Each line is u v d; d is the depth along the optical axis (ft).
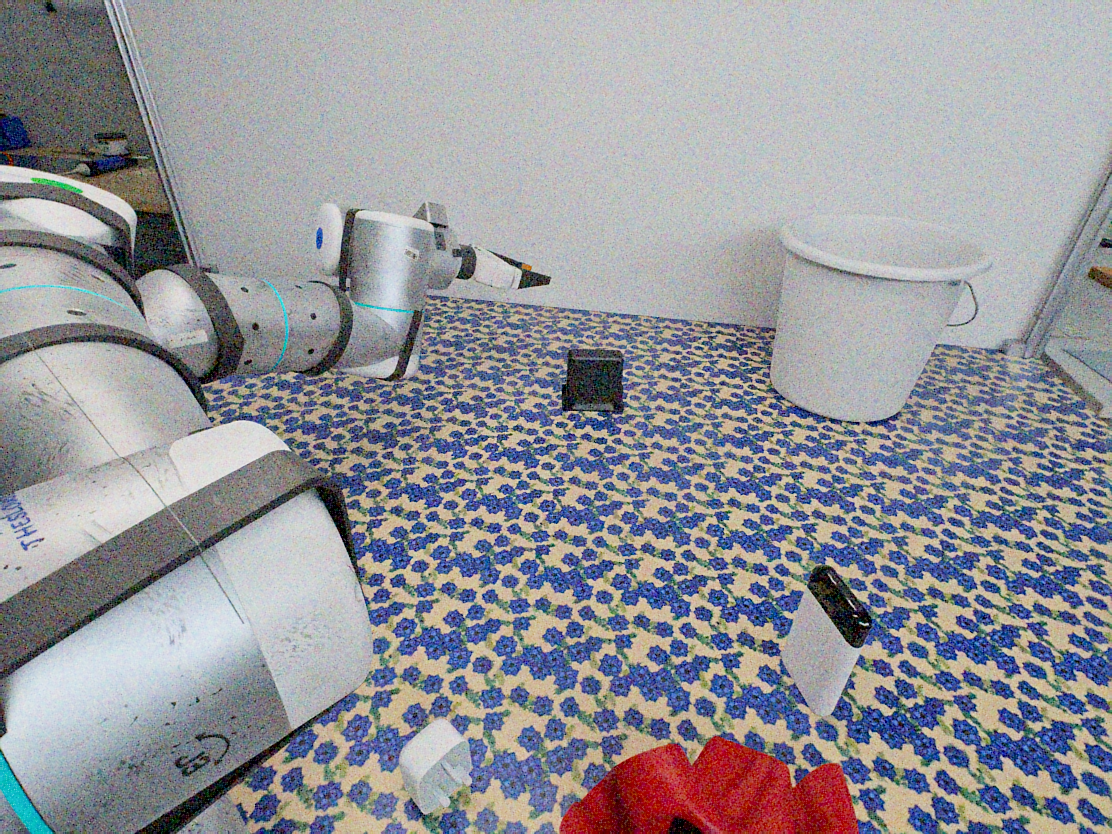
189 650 0.581
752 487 2.825
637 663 2.038
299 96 4.083
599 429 3.199
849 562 2.444
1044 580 2.390
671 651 2.080
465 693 1.935
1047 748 1.835
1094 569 2.445
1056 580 2.392
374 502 2.682
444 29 3.707
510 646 2.083
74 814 0.544
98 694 0.541
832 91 3.501
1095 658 2.100
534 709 1.895
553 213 4.175
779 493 2.793
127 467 0.665
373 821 1.626
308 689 0.672
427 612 2.194
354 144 4.183
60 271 1.123
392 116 4.036
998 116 3.420
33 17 8.224
